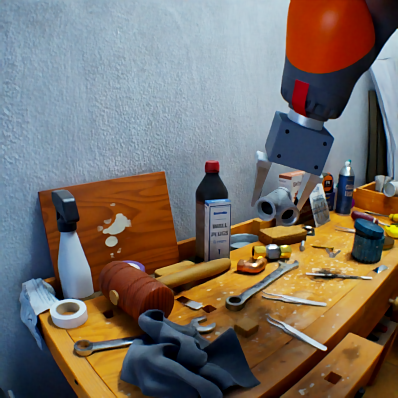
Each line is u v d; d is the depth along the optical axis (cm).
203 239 76.6
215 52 80.8
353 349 40.0
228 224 68.0
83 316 48.4
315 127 43.1
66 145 62.7
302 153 44.6
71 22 55.9
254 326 46.3
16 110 54.4
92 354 41.5
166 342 38.0
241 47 86.2
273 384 35.8
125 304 47.7
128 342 43.7
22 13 48.8
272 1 90.2
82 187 65.7
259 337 45.7
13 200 58.0
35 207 61.2
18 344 62.9
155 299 46.8
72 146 63.6
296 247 77.6
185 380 31.9
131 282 48.8
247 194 100.5
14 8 47.4
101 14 59.3
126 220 71.5
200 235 76.9
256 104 94.7
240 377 37.1
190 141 82.2
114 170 71.0
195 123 82.0
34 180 60.0
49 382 69.5
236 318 50.8
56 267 61.6
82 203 65.6
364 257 66.6
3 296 59.3
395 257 68.1
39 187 60.9
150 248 74.9
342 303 52.5
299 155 44.8
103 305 54.1
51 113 59.0
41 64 54.8
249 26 86.5
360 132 146.9
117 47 63.9
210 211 66.1
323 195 95.4
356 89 137.5
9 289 60.1
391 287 67.1
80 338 44.8
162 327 40.7
